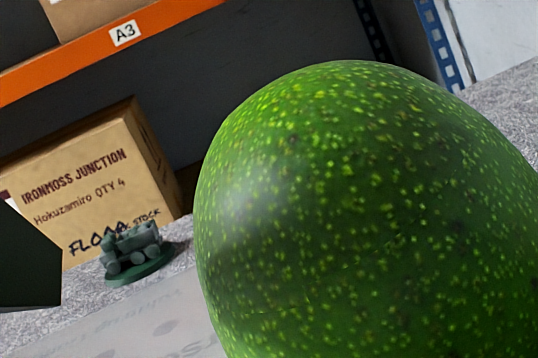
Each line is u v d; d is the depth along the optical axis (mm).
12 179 1431
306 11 1942
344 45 1978
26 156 1532
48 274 118
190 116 1984
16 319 383
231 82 1972
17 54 1889
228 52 1949
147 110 1967
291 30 1951
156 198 1470
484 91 401
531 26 1090
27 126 1943
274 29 1946
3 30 1869
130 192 1462
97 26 1451
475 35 1349
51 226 1465
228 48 1946
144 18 1348
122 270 373
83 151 1430
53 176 1438
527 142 314
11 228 113
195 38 1930
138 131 1530
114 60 1922
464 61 1481
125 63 1927
